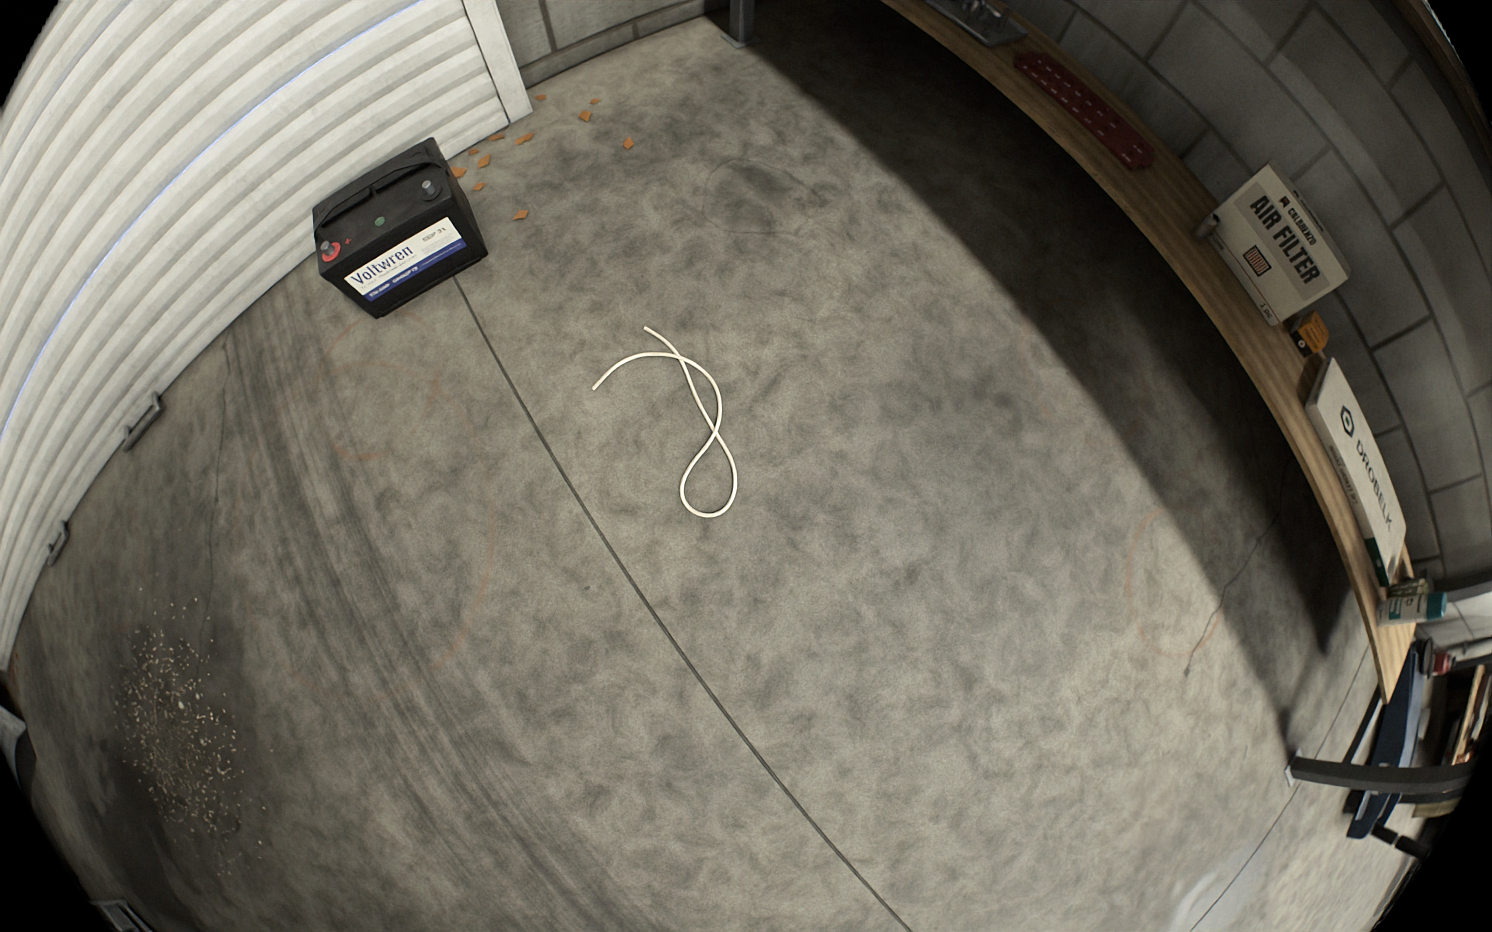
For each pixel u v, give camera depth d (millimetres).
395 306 845
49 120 215
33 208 278
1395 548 567
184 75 422
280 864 548
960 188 971
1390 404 622
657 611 735
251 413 786
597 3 918
